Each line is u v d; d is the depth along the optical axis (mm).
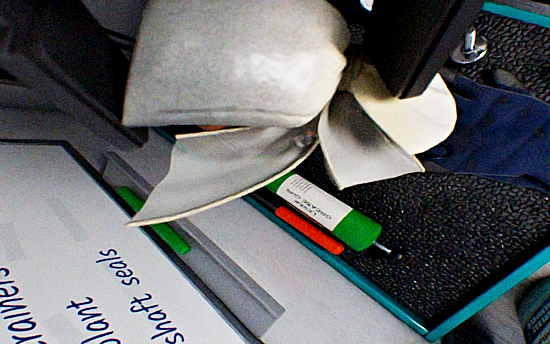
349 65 91
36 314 216
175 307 270
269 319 260
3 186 316
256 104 70
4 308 210
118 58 77
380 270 426
